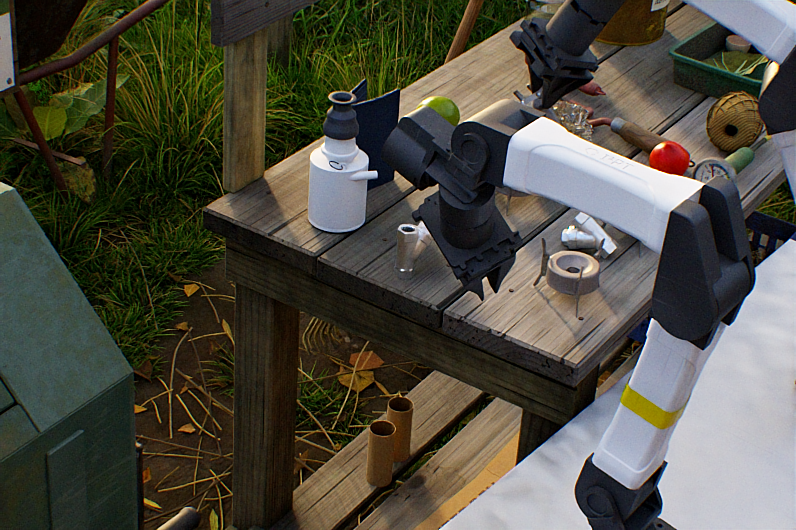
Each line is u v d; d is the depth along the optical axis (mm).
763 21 1843
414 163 1583
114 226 3660
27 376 1556
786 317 2134
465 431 2658
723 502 1794
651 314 1473
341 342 3295
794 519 1777
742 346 2067
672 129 2414
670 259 1420
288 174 2212
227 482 2914
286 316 2243
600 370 2845
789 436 1908
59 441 1572
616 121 2347
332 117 2019
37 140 3567
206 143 3849
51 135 3750
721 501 1796
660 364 1500
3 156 3735
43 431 1545
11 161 3736
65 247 3496
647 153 2341
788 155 1916
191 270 3509
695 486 1815
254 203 2137
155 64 3998
